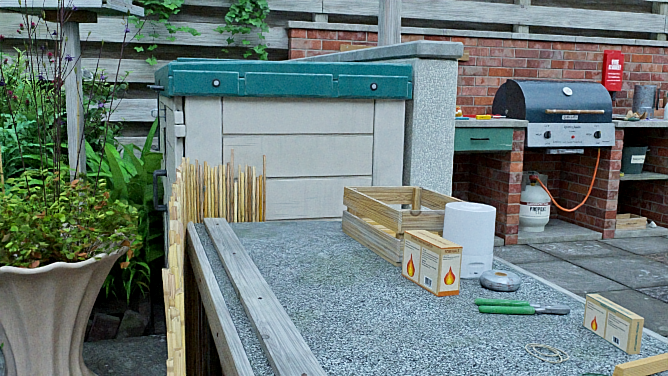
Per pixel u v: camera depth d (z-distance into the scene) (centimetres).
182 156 180.6
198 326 186.9
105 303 287.8
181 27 420.8
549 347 98.7
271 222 183.7
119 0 254.8
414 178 200.9
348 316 109.5
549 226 490.5
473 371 89.8
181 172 153.5
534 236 455.6
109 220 202.4
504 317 112.9
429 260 125.4
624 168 490.2
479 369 90.6
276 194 188.3
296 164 188.7
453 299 121.6
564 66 502.1
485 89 483.9
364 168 195.5
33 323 198.3
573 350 99.3
